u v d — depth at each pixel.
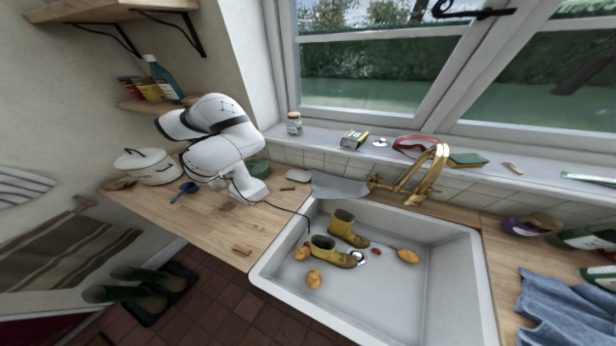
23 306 0.767
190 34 0.516
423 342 0.510
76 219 0.724
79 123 0.672
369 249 0.742
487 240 0.522
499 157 0.553
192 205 0.695
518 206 0.528
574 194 0.422
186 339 0.973
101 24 0.576
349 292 0.623
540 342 0.346
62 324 0.963
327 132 0.756
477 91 0.481
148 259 1.207
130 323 1.042
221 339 0.965
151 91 0.662
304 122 0.814
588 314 0.365
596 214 0.452
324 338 0.948
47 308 0.843
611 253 0.451
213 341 0.961
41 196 0.672
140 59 0.697
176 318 1.050
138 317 1.056
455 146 0.617
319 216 0.891
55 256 0.725
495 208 0.570
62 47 0.570
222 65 0.559
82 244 0.782
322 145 0.672
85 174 0.749
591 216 0.462
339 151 0.630
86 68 0.629
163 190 0.775
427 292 0.603
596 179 0.438
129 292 1.012
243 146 0.339
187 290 1.166
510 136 0.536
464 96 0.502
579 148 0.492
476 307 0.414
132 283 1.162
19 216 0.648
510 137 0.538
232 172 0.560
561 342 0.333
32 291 0.770
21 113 0.560
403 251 0.683
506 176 0.483
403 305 0.585
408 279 0.646
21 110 0.558
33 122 0.586
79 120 0.669
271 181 0.788
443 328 0.470
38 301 0.803
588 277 0.420
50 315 0.883
